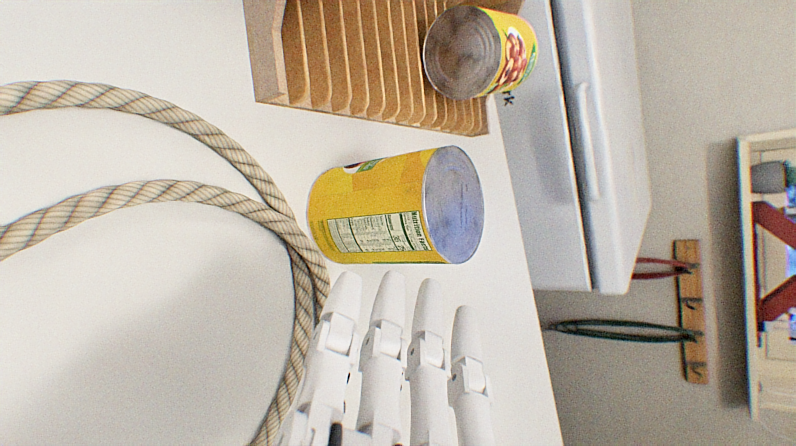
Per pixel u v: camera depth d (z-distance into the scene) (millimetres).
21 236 158
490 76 344
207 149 231
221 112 239
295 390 257
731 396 1239
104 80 192
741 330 1164
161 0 215
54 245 174
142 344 199
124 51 200
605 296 1348
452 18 346
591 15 590
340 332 141
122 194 186
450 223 248
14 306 163
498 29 332
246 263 247
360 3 326
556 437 697
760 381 1261
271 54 243
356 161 330
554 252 741
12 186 165
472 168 277
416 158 243
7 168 164
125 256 195
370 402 128
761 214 1029
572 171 679
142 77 206
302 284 268
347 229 264
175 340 212
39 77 173
